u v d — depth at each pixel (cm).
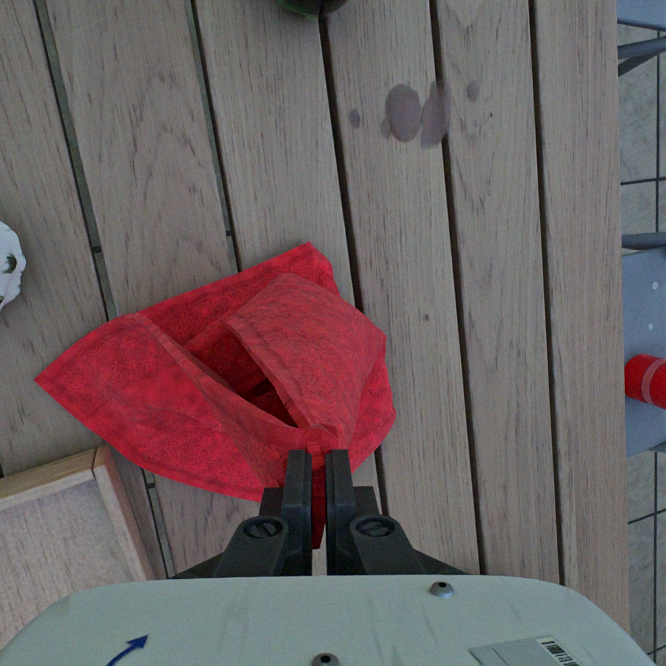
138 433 37.3
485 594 8.9
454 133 42.4
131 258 36.2
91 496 37.2
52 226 34.4
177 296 37.2
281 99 37.7
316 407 21.0
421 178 42.1
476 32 41.7
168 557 117.6
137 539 37.3
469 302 45.3
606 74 46.2
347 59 38.8
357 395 26.1
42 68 32.8
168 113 35.5
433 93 41.2
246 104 37.0
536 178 45.5
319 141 39.0
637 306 89.4
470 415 47.7
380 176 41.0
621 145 139.4
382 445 44.9
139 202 35.8
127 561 35.4
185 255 37.3
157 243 36.6
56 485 33.1
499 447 48.8
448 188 43.8
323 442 17.8
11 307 34.3
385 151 40.8
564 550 53.6
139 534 38.7
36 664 7.4
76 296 35.5
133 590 9.2
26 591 36.8
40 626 8.3
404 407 44.9
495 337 46.8
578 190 47.1
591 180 47.4
